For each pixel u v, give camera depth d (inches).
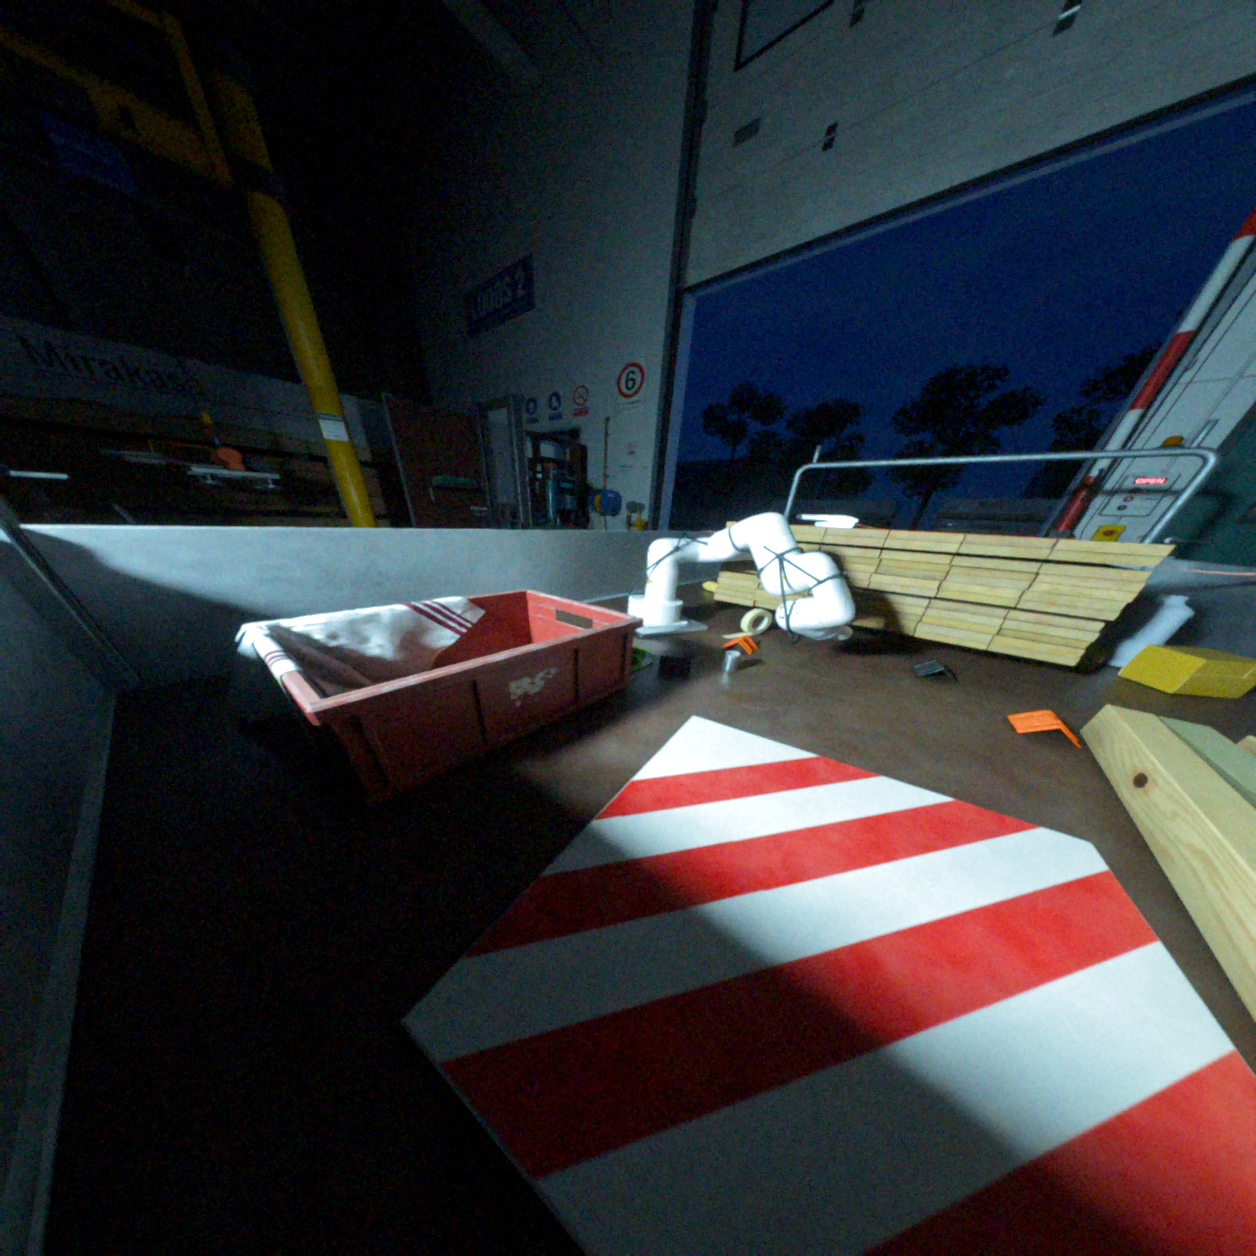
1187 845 12.29
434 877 11.11
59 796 11.63
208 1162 6.17
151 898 10.13
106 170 60.83
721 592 42.09
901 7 79.74
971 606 28.92
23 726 11.91
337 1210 5.81
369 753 12.50
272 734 17.43
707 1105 6.98
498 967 8.92
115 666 19.90
